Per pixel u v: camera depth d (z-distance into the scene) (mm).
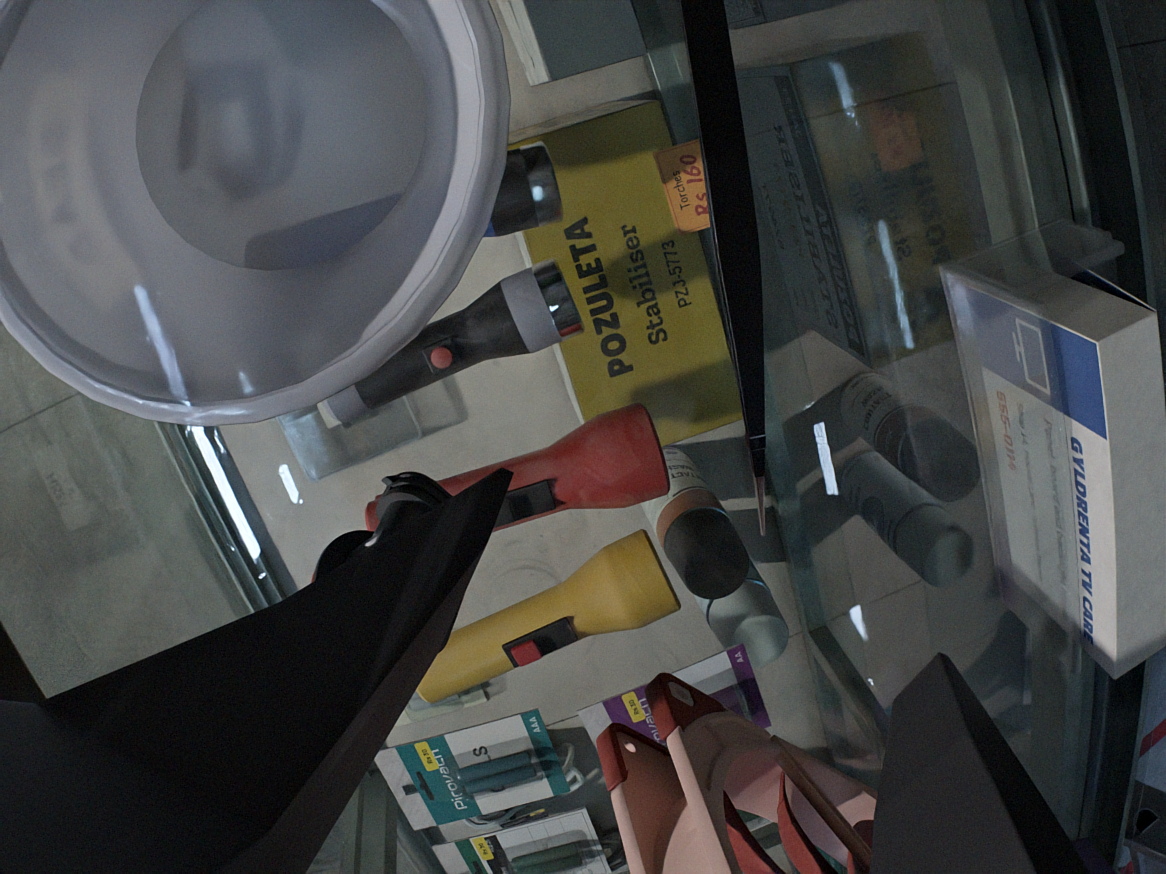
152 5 136
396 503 186
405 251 141
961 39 209
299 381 124
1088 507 172
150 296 145
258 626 61
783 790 218
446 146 142
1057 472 181
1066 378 163
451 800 554
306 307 152
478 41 110
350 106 164
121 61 141
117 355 126
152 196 164
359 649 64
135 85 152
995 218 232
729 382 571
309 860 75
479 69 111
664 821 195
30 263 120
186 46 154
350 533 184
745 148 177
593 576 471
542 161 392
